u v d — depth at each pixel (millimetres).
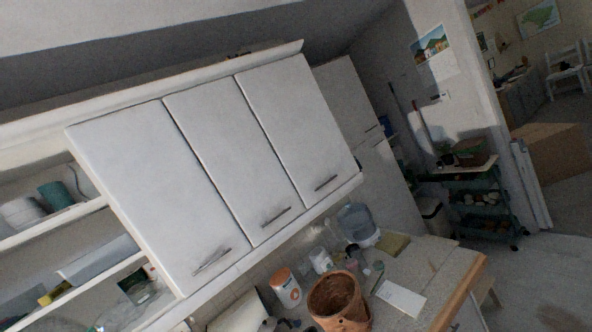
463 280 776
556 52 3853
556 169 2086
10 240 606
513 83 3390
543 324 1214
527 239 1723
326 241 1361
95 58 783
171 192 753
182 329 979
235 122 868
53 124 624
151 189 727
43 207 806
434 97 1817
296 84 1006
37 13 558
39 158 712
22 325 604
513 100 3312
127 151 706
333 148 1073
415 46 1757
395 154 2266
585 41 3550
